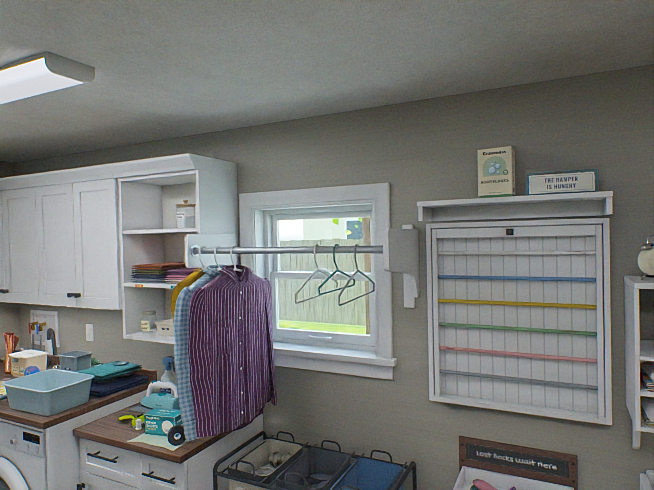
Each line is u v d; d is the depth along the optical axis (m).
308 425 2.428
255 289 2.238
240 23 1.317
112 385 2.607
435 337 2.062
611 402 1.765
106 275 2.616
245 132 2.556
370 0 1.205
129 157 2.962
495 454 1.997
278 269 2.638
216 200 2.434
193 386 1.922
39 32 1.343
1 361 3.335
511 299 1.958
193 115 2.292
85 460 2.314
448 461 2.107
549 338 1.897
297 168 2.416
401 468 2.074
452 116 2.057
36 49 1.461
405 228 2.148
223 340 2.051
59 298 2.795
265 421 2.549
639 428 1.549
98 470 2.272
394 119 2.176
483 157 1.885
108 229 2.598
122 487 2.199
